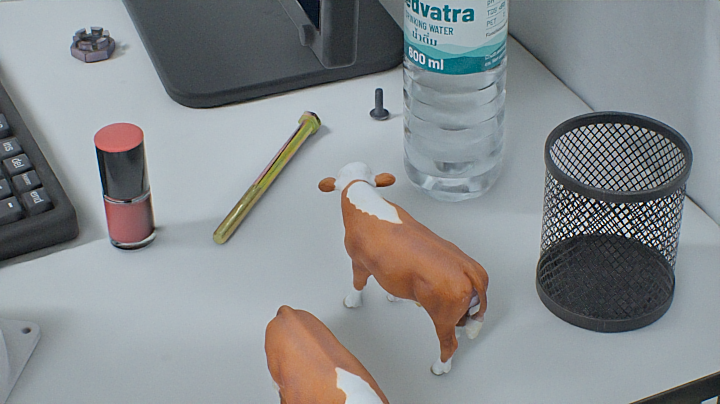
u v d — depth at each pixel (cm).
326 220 90.0
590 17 97.9
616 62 96.1
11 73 105.9
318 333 70.7
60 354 80.3
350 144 97.0
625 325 80.2
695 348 79.3
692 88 88.4
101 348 80.6
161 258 87.2
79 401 77.1
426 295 75.3
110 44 107.4
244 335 81.2
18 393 77.7
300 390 68.8
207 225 89.9
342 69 103.2
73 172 95.1
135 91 103.3
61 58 107.5
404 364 78.9
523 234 88.3
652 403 67.1
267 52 105.1
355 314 82.5
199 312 83.0
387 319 82.0
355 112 100.3
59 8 114.1
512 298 83.3
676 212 81.3
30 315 83.1
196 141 97.8
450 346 76.4
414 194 92.0
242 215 89.6
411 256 76.1
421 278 75.5
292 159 95.7
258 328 81.7
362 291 84.1
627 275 78.2
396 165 94.8
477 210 90.4
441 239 76.9
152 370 79.0
